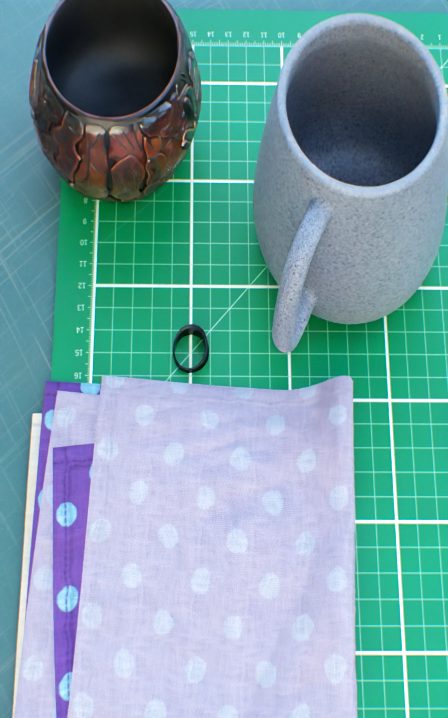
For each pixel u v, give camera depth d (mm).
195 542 601
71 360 644
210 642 583
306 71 630
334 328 655
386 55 627
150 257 668
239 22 727
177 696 574
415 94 633
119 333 651
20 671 581
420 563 610
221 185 686
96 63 696
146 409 629
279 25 727
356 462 628
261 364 647
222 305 658
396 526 616
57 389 636
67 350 646
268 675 578
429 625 598
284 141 587
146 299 658
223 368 645
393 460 629
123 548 599
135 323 653
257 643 584
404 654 593
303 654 579
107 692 574
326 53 627
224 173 688
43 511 608
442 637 597
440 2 739
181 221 676
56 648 582
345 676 570
